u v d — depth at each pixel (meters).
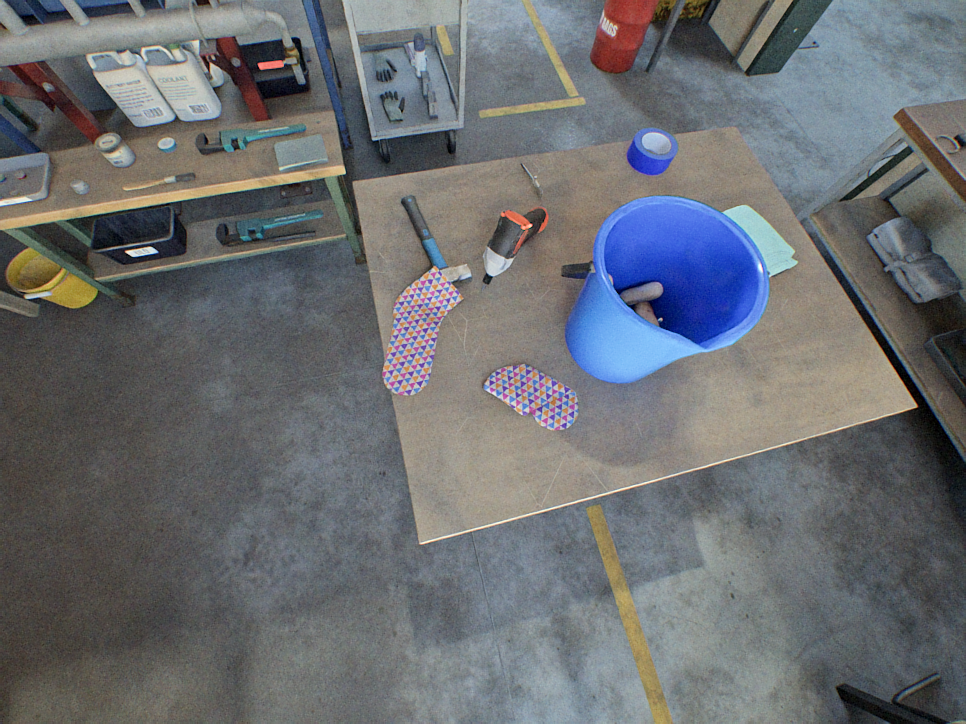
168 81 1.604
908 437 1.590
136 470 1.423
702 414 0.772
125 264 1.491
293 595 1.305
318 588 1.316
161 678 1.208
